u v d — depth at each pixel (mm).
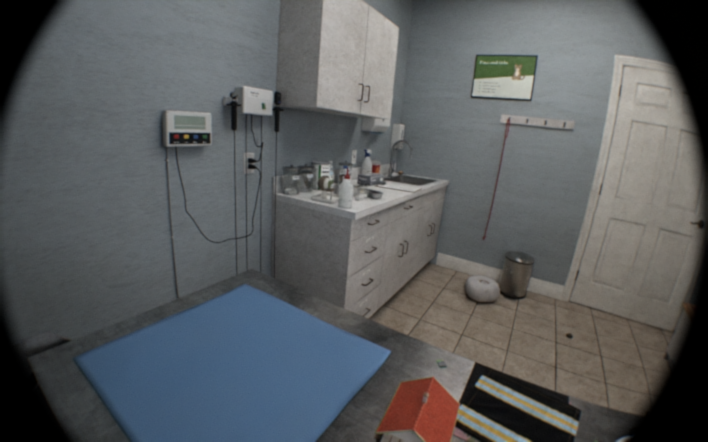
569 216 2564
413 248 2602
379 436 426
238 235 1747
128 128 1152
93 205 1099
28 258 930
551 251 2691
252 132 1641
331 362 593
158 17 1136
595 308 2540
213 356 577
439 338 2093
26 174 885
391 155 2949
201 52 1332
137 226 1263
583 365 1842
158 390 480
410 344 668
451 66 2864
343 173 2494
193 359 562
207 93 1407
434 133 3073
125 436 390
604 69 2214
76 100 973
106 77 1039
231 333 649
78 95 975
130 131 1161
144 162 1235
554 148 2536
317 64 1573
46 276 992
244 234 1782
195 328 651
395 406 448
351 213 1609
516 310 2502
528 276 2638
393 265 2282
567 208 2562
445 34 2831
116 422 409
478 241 3034
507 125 2706
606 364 1841
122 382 482
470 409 499
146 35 1118
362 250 1797
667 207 2109
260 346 619
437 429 403
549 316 2424
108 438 379
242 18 1461
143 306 1347
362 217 1711
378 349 640
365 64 1925
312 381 542
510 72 2594
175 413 443
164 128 1246
